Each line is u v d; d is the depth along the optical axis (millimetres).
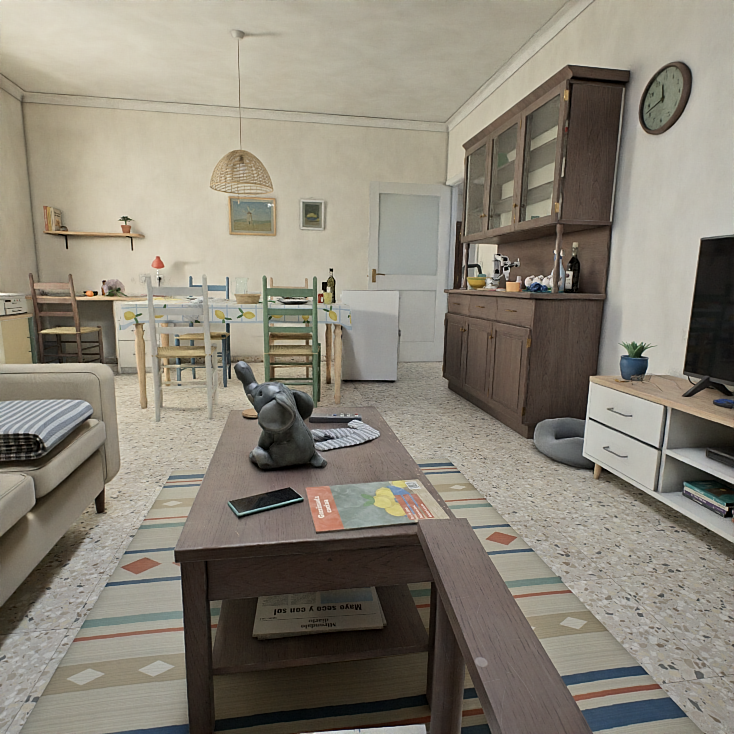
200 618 926
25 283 4828
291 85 4474
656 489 1944
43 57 3990
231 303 3612
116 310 4700
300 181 5352
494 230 3515
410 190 5437
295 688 1110
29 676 1139
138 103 4940
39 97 4797
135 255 5206
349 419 1701
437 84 4397
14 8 3270
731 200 2060
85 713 1038
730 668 1198
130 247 5185
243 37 3565
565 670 1176
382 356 4554
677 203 2341
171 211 5190
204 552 896
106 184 5044
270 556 942
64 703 1061
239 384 4394
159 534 1772
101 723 1015
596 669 1180
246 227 5333
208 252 5322
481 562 468
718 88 2114
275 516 1018
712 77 2143
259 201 5309
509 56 3836
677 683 1150
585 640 1276
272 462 1259
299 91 4612
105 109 4926
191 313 3131
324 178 5388
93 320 5171
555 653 1229
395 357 4557
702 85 2194
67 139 4916
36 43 3753
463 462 2557
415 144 5486
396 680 1137
